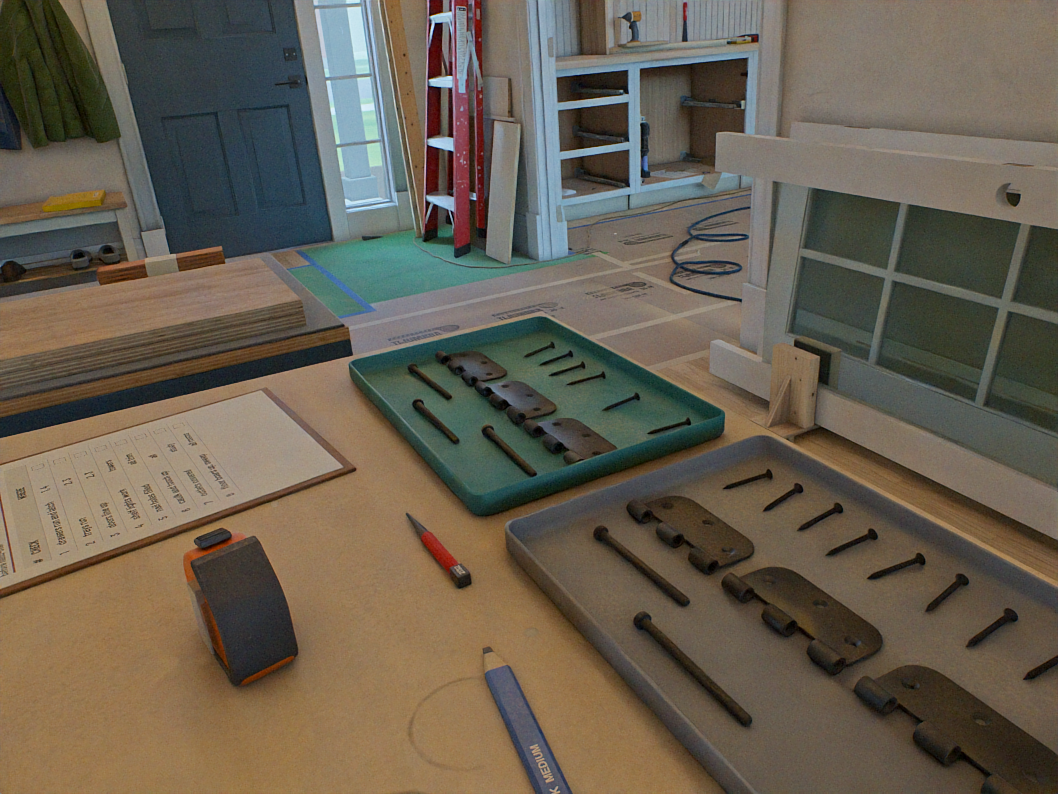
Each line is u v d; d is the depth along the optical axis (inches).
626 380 32.00
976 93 78.39
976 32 76.93
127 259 164.88
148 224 173.31
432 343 35.48
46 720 17.76
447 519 24.03
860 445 88.34
